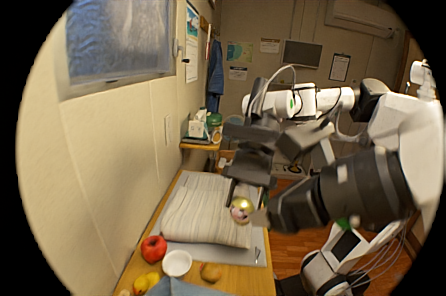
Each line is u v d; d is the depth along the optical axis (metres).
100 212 0.374
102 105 0.356
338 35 1.970
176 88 0.808
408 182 0.150
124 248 0.477
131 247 0.517
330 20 1.788
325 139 0.238
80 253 0.310
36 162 0.219
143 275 0.432
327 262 0.678
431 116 0.144
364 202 0.175
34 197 0.214
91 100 0.323
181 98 0.896
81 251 0.313
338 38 1.984
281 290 1.027
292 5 1.878
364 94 0.622
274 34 2.017
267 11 1.921
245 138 0.341
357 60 2.066
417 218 1.433
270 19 1.954
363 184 0.176
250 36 2.041
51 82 0.230
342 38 1.980
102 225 0.381
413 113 0.161
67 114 0.271
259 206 0.374
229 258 0.529
